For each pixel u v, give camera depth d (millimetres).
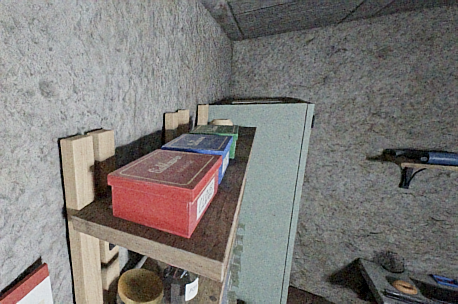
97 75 397
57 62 324
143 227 282
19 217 293
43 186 324
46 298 318
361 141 1480
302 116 937
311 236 1714
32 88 289
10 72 261
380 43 1358
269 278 1135
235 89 1788
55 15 310
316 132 1582
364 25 1375
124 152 493
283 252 1078
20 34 271
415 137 1362
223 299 779
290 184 1007
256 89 1713
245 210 1129
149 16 541
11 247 283
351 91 1453
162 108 666
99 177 378
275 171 1027
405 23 1296
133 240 269
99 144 365
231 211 307
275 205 1055
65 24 329
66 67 336
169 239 256
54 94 324
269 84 1660
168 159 352
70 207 343
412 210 1434
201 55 1010
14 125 272
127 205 295
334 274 1696
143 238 261
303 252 1771
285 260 1097
